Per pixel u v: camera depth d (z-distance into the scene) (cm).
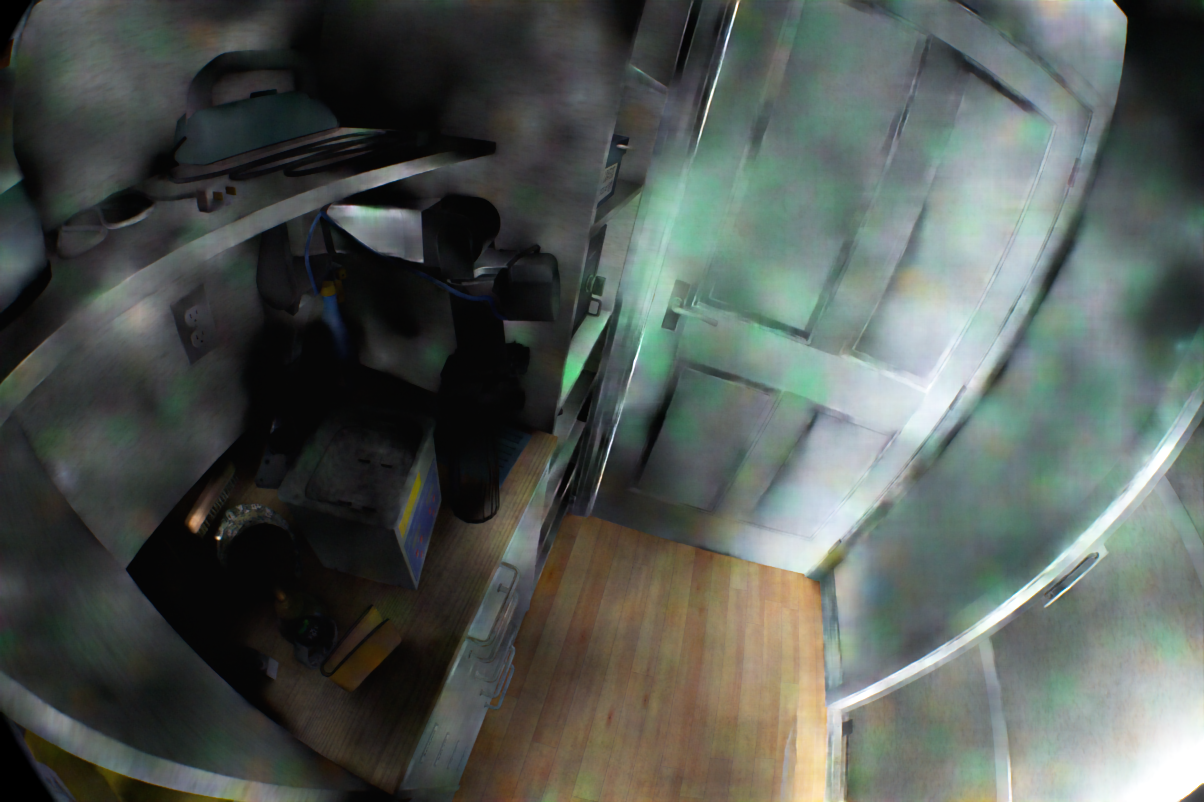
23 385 5.5
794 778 97.6
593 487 161.7
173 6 15.8
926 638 91.5
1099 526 50.0
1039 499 71.3
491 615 70.6
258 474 54.6
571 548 160.2
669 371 126.6
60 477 19.6
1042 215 71.8
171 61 21.3
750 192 93.6
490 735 97.7
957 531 99.4
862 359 110.8
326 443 47.4
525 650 123.7
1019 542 73.4
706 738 109.0
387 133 50.6
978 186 75.5
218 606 35.1
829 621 147.2
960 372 103.6
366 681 39.0
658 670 127.3
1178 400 32.7
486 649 74.2
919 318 99.3
